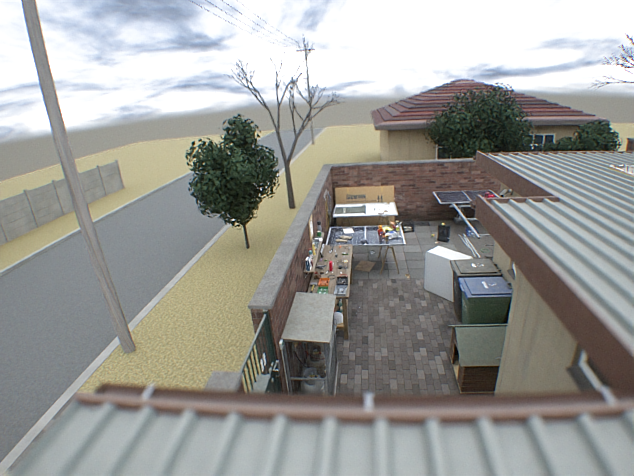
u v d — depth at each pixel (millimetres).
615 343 1418
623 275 1975
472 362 4493
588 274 2027
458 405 1307
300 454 1113
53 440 1177
